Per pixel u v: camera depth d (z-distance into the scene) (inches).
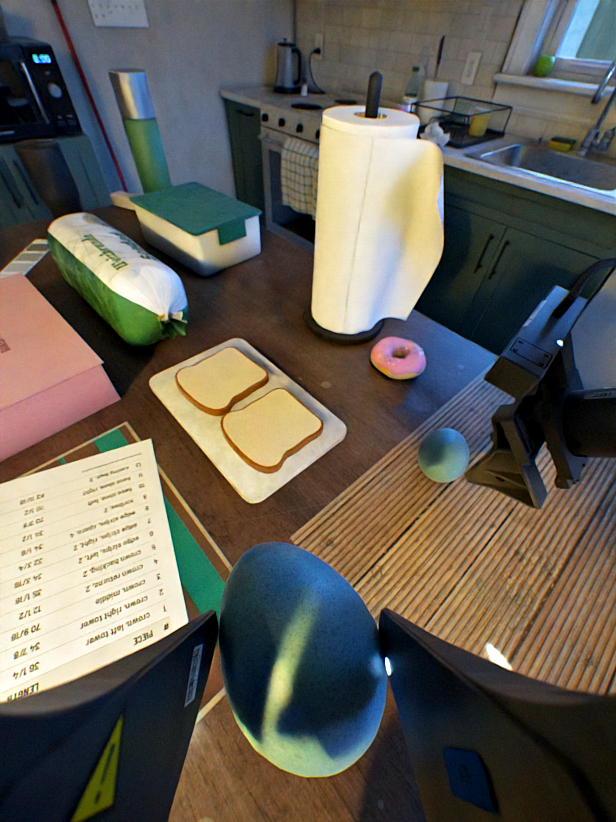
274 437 17.17
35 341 18.34
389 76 78.88
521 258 57.17
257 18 83.23
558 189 48.03
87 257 20.68
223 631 4.62
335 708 4.00
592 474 17.63
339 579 5.07
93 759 2.13
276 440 17.06
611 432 9.89
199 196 30.18
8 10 59.15
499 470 12.88
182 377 19.60
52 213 30.40
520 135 67.09
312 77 92.83
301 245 92.25
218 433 17.82
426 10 68.11
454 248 64.57
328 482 16.74
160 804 3.13
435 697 3.10
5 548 14.08
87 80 70.30
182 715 3.60
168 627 12.55
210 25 78.15
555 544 15.20
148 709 2.84
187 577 13.70
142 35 71.80
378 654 4.62
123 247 21.13
